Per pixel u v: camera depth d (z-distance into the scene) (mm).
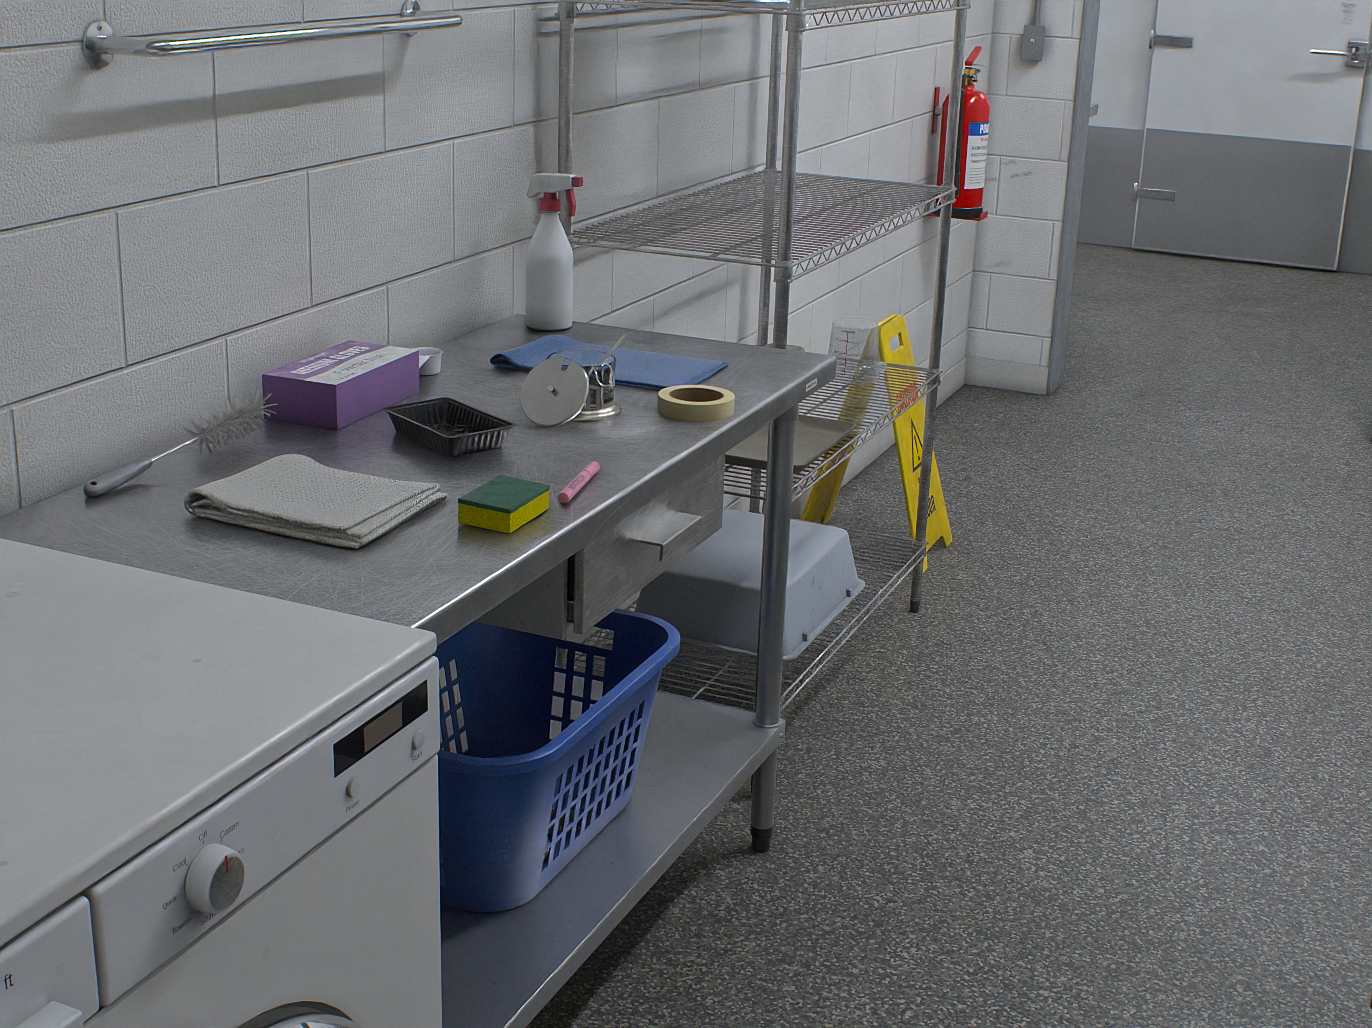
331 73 2554
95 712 1440
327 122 2565
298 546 1993
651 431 2468
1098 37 8841
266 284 2494
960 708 3764
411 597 1860
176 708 1453
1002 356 6264
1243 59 8517
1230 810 3366
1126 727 3700
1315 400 6298
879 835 3237
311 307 2604
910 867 3132
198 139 2308
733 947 2873
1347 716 3782
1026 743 3615
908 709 3752
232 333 2441
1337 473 5465
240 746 1393
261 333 2502
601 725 2565
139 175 2215
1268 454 5635
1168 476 5376
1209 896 3065
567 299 3011
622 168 3493
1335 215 8548
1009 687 3874
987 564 4600
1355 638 4199
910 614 4258
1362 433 5908
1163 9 8601
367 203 2694
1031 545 4749
